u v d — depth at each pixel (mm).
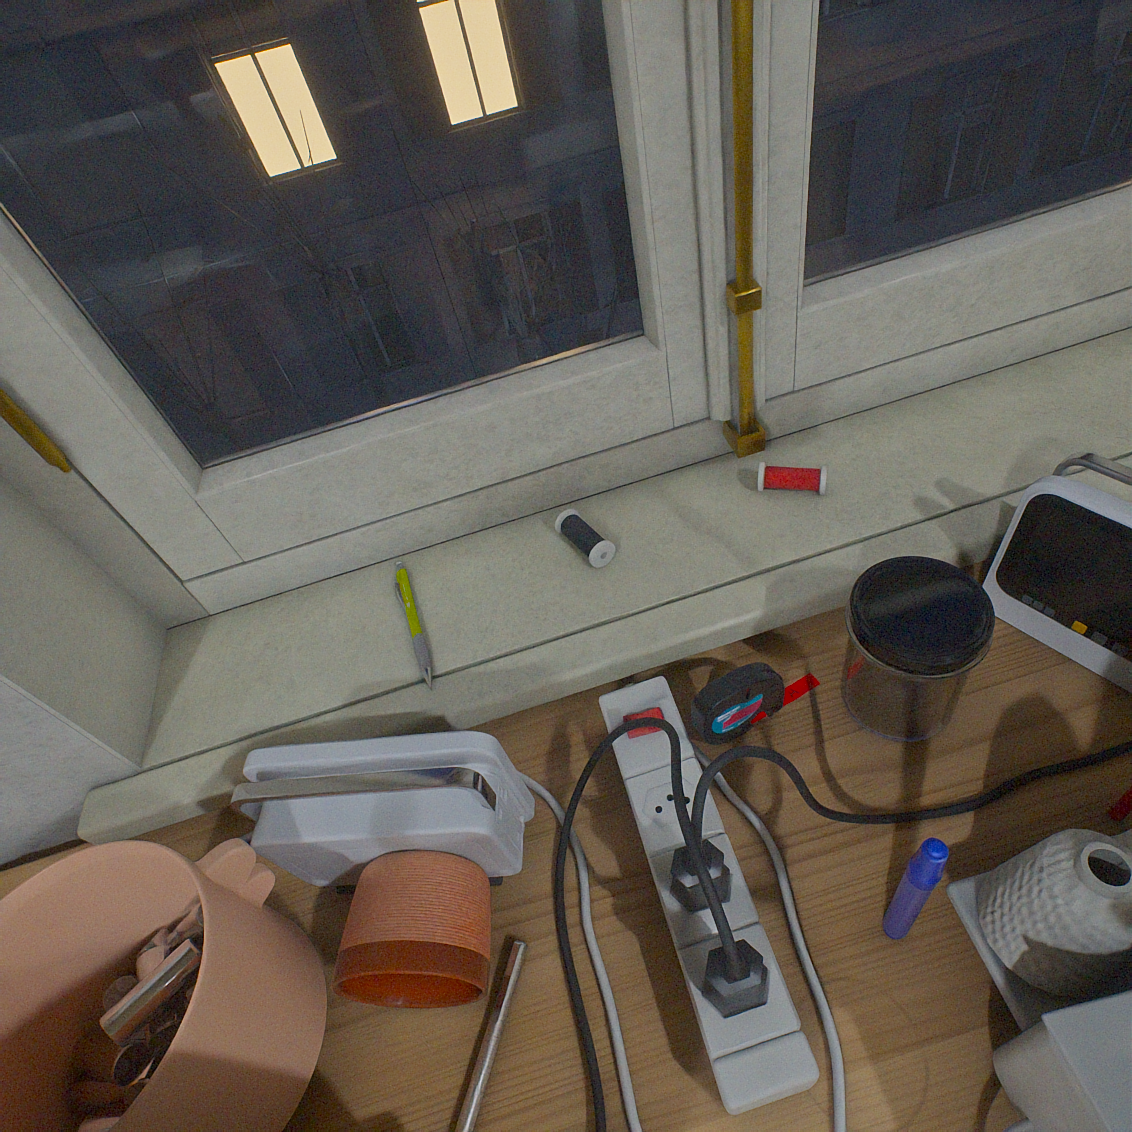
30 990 409
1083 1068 295
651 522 637
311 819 439
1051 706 511
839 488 625
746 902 424
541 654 566
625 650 555
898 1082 393
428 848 442
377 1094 431
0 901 384
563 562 624
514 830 473
